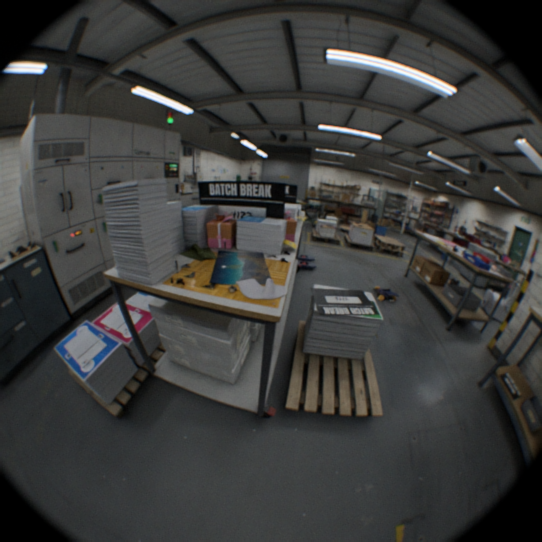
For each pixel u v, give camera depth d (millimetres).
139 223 466
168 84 2558
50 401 593
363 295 1232
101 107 1963
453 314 1488
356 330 1068
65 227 1134
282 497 498
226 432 825
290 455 715
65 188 1023
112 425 681
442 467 400
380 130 4536
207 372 958
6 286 579
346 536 245
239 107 4409
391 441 694
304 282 2469
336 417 913
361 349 1128
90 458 435
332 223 4307
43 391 619
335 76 2288
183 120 4543
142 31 796
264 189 872
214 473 597
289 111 4571
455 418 659
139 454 588
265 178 9240
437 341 1411
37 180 710
